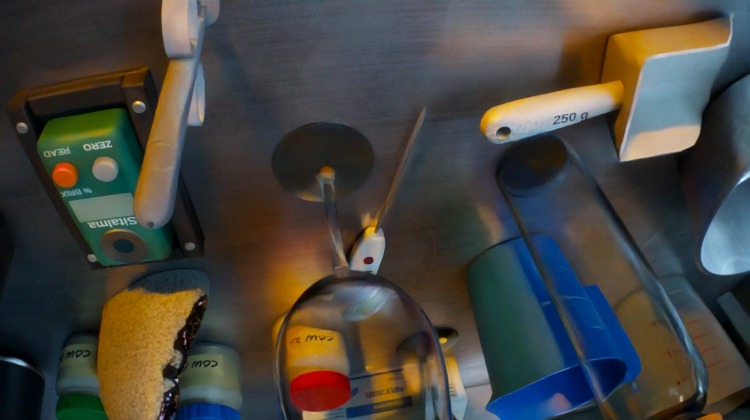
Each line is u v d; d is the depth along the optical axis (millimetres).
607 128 366
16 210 311
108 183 271
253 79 283
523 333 380
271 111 302
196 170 323
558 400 435
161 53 258
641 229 479
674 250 527
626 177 414
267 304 448
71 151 249
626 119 292
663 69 329
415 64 297
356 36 276
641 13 294
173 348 350
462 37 289
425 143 345
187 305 371
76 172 257
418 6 269
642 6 290
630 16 295
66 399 383
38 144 243
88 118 256
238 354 504
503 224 427
